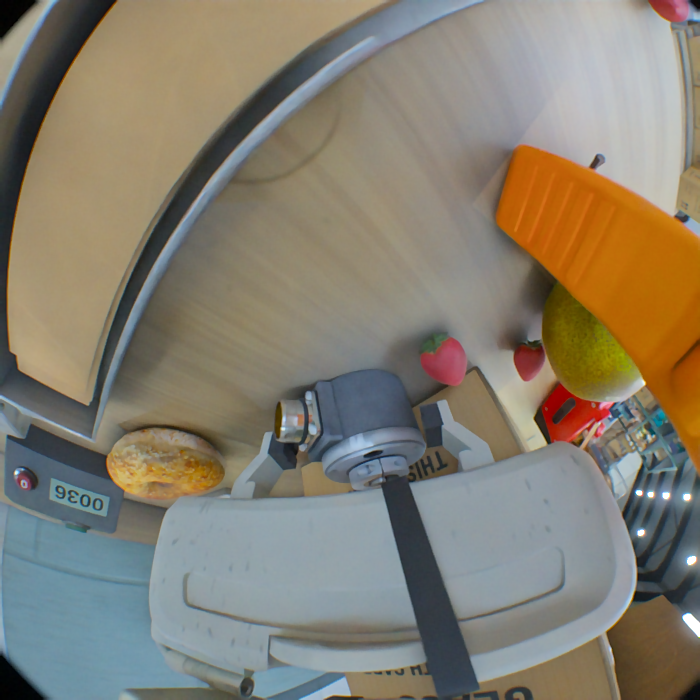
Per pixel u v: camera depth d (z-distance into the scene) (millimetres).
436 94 59
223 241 80
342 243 93
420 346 146
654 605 97
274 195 74
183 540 85
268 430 175
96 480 140
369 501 91
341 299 111
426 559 65
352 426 126
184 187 60
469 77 55
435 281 115
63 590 105
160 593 63
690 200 693
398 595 63
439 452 164
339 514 89
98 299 62
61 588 104
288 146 64
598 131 67
